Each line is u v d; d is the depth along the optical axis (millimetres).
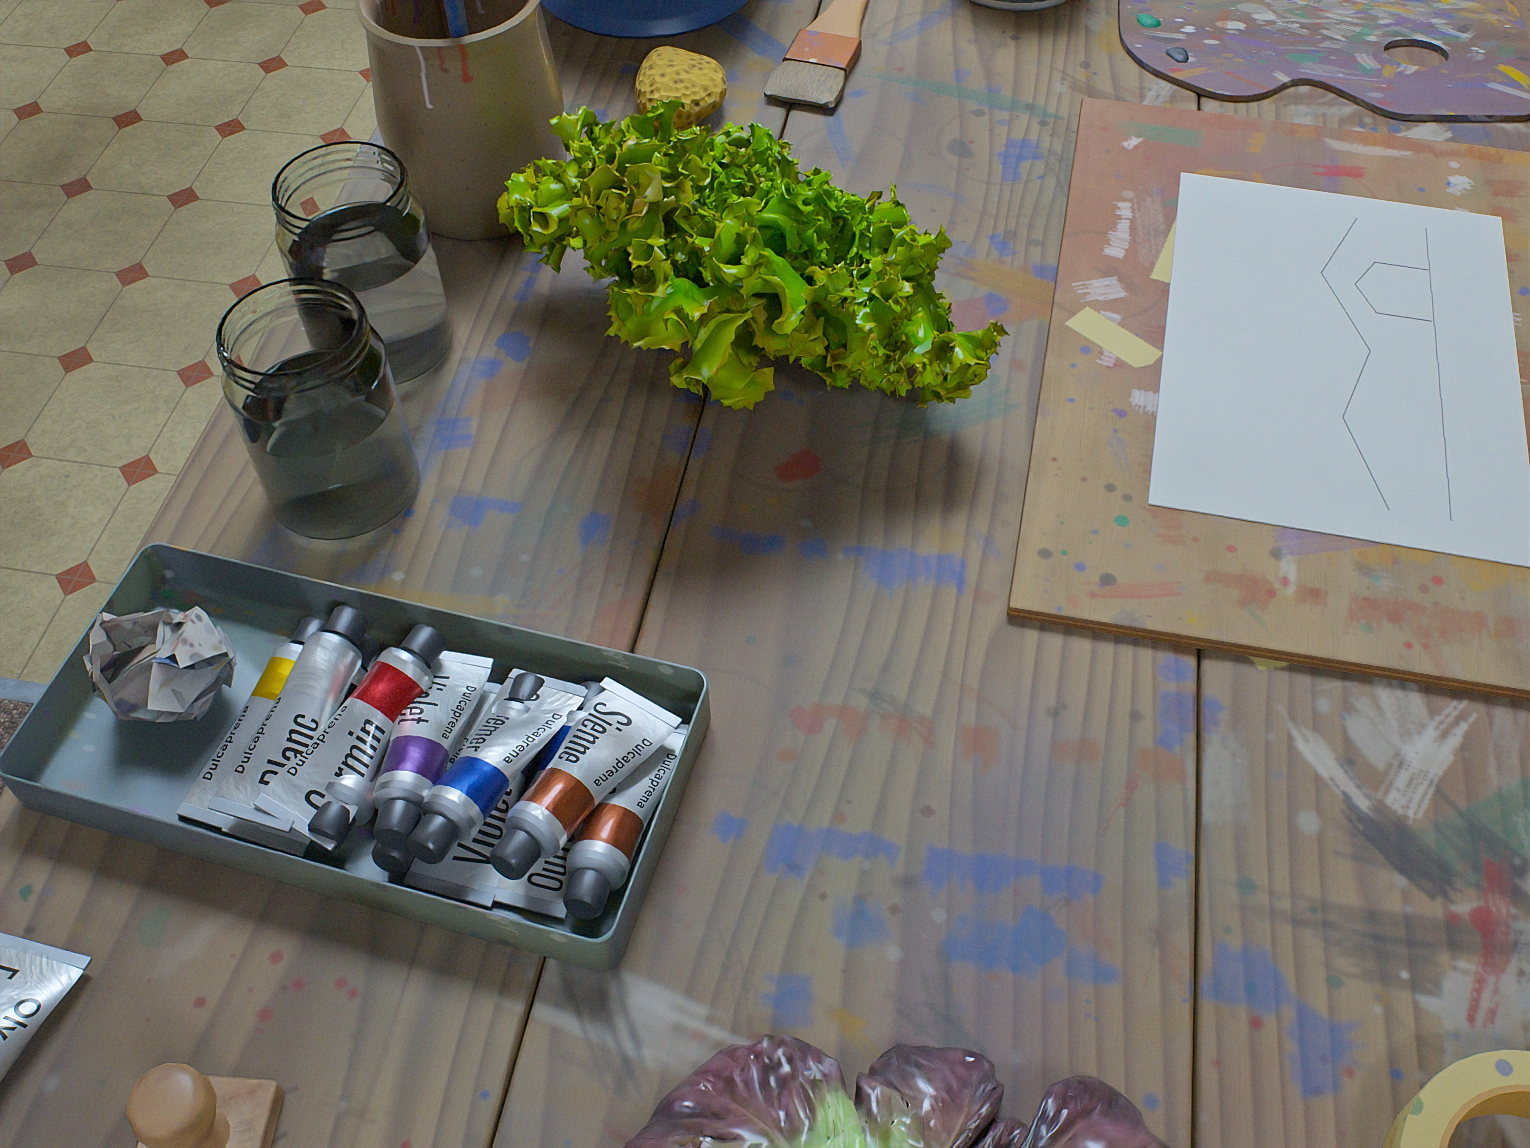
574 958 572
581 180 695
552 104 813
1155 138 887
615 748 608
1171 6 983
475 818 581
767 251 675
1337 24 968
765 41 971
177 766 637
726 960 581
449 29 750
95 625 626
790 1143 491
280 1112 547
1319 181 860
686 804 624
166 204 2078
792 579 697
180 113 2212
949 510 721
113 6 2402
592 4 977
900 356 691
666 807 598
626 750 610
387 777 586
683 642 676
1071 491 716
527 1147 538
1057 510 708
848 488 731
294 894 601
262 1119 533
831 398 769
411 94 774
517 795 614
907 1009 568
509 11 824
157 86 2257
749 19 988
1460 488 712
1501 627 662
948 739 642
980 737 642
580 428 759
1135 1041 559
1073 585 681
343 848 612
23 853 614
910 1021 565
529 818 572
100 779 634
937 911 593
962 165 887
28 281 1982
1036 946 583
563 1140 539
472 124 784
